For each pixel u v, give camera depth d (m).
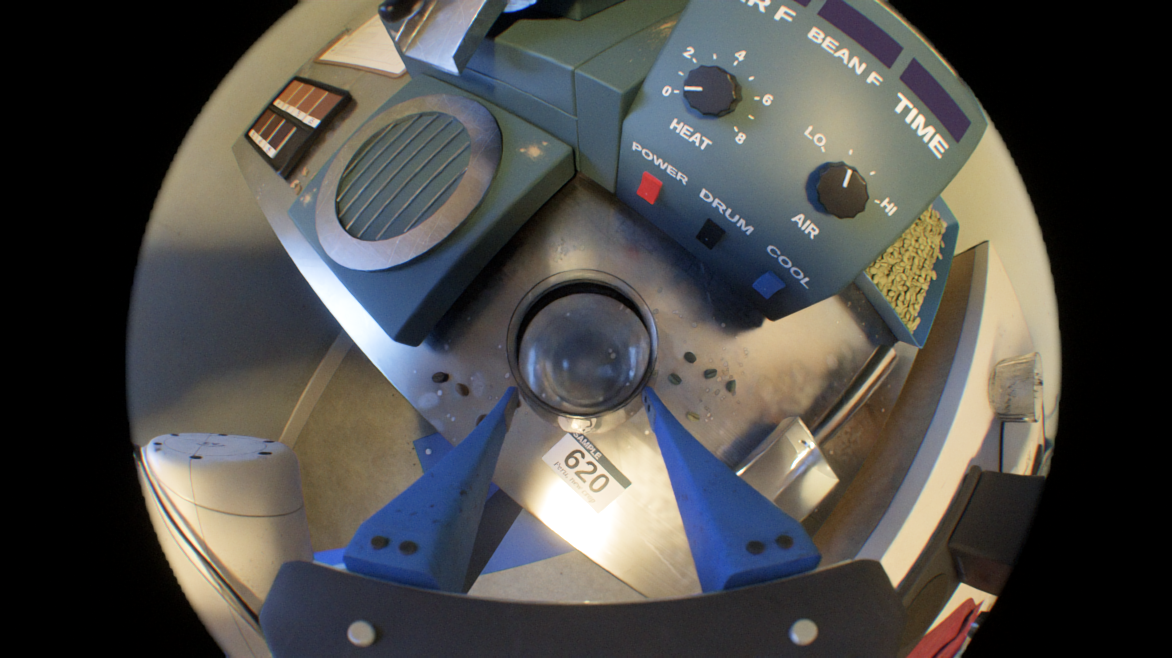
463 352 0.272
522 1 0.135
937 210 0.269
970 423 0.224
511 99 0.226
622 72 0.158
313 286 0.278
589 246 0.278
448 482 0.098
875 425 0.265
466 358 0.271
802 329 0.272
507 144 0.234
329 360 1.064
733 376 0.269
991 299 0.235
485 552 0.650
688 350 0.271
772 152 0.149
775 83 0.123
